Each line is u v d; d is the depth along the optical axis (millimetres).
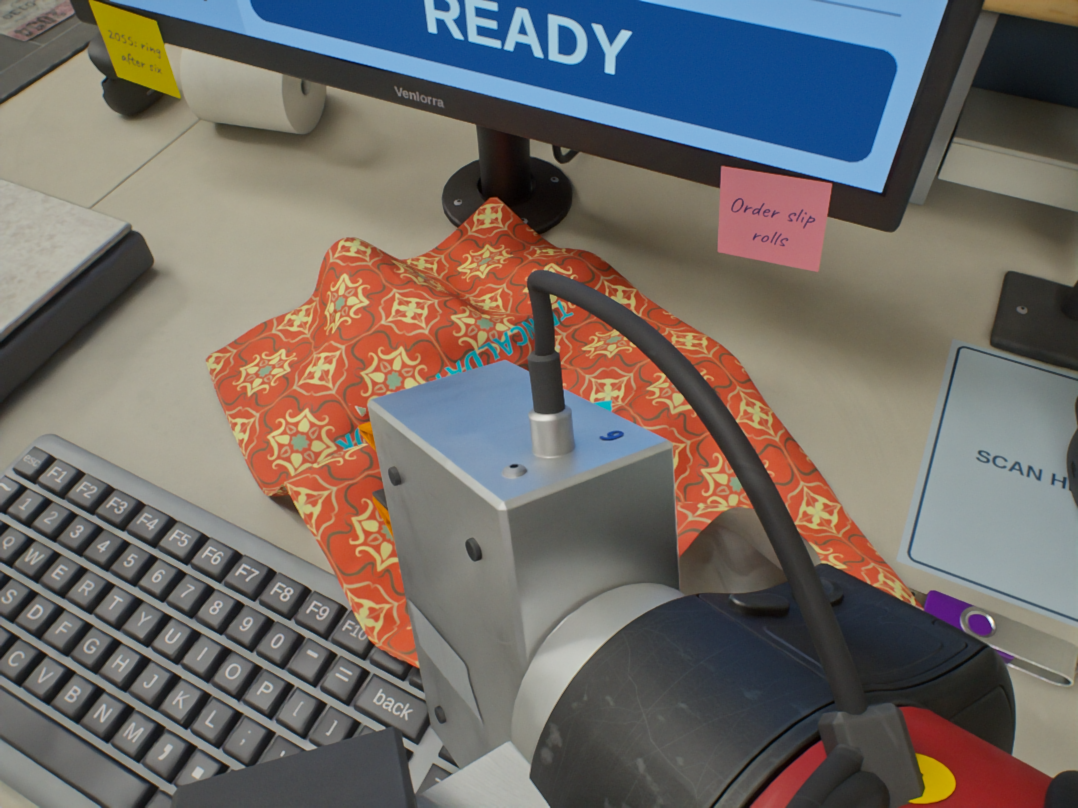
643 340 164
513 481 208
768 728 160
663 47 370
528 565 206
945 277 537
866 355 498
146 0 488
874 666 183
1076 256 546
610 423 233
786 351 501
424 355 472
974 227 565
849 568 389
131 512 415
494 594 217
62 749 349
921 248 554
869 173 370
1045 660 372
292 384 467
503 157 551
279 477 452
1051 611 397
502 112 435
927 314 517
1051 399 474
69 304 502
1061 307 506
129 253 530
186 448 468
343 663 365
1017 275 525
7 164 636
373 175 617
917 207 579
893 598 208
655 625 193
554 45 393
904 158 359
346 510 390
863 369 491
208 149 642
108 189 614
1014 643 378
